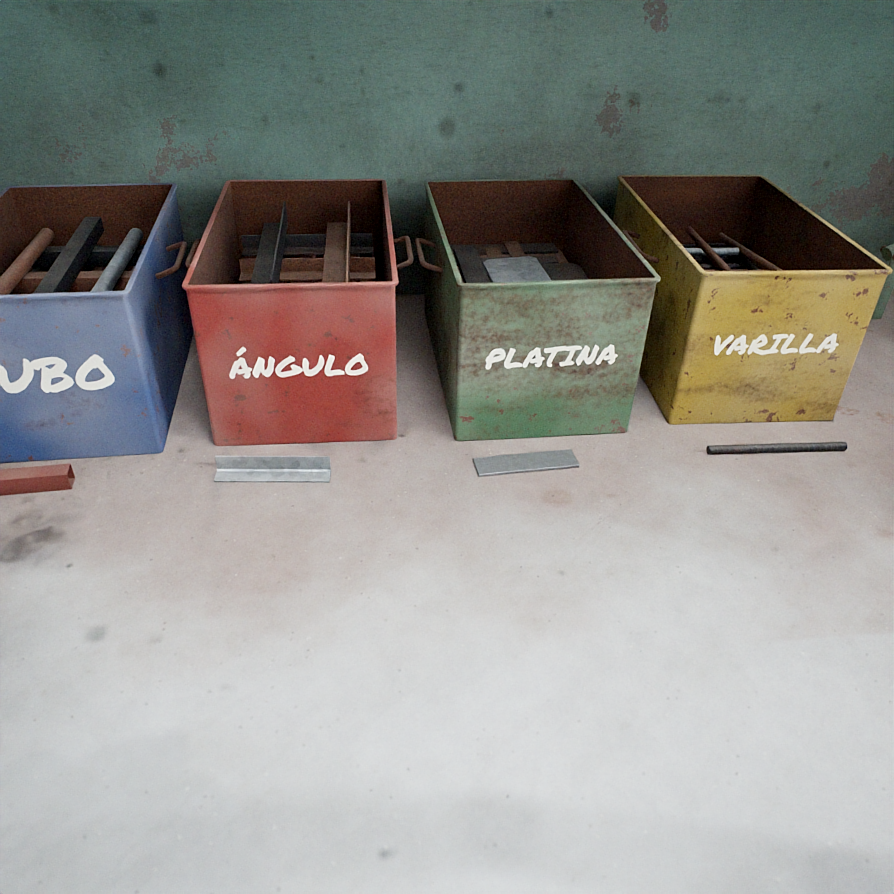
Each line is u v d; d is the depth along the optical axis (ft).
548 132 4.440
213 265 3.651
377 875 2.023
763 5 4.180
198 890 1.983
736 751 2.339
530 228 4.494
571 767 2.285
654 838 2.118
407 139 4.377
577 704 2.463
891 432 3.765
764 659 2.625
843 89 4.483
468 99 4.290
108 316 3.089
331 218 4.368
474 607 2.787
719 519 3.211
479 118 4.354
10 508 3.172
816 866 2.066
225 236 3.998
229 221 4.135
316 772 2.255
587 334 3.369
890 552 3.070
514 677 2.542
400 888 1.998
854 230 5.008
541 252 4.389
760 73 4.381
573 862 2.061
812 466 3.525
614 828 2.138
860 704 2.486
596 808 2.184
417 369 4.162
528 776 2.259
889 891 2.018
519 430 3.624
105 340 3.146
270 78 4.120
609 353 3.436
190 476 3.369
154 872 2.017
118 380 3.256
